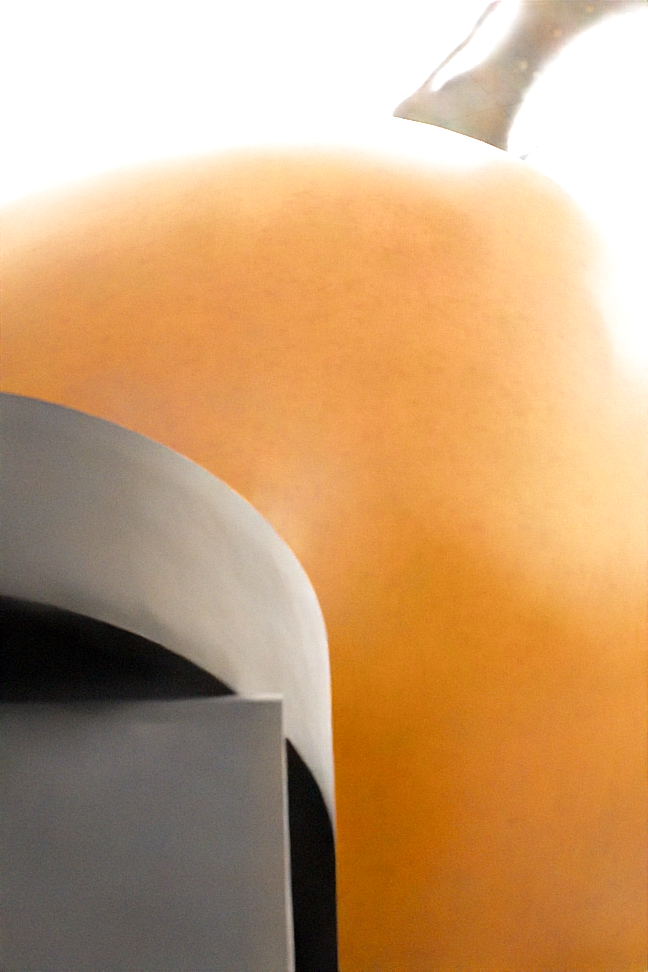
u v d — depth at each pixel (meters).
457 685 0.129
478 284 0.139
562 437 0.135
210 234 0.139
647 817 0.134
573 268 0.143
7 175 0.311
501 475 0.132
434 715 0.128
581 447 0.135
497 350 0.136
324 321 0.135
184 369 0.133
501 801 0.129
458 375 0.134
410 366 0.134
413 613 0.129
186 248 0.139
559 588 0.132
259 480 0.130
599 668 0.132
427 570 0.130
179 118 0.297
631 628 0.134
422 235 0.140
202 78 0.292
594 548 0.133
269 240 0.139
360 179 0.143
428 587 0.129
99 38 0.291
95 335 0.136
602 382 0.139
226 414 0.132
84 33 0.291
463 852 0.129
